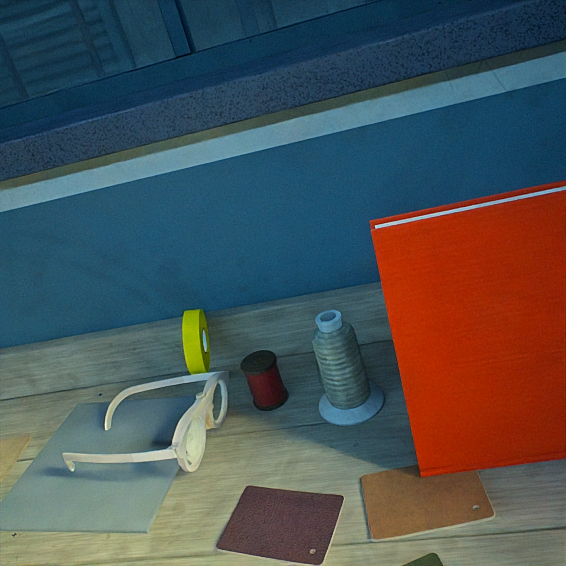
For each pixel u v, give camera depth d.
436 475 0.507
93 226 0.707
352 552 0.466
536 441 0.480
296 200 0.661
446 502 0.480
